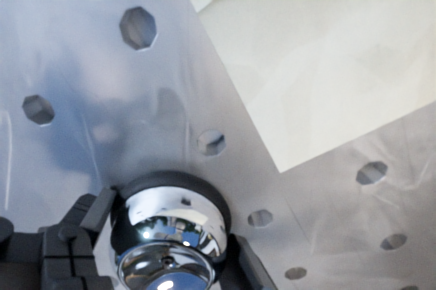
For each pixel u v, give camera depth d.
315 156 0.104
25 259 0.064
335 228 0.125
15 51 0.089
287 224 0.126
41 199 0.125
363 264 0.138
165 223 0.089
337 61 0.085
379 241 0.129
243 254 0.106
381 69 0.086
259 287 0.089
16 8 0.082
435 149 0.101
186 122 0.100
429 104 0.092
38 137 0.106
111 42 0.086
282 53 0.085
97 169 0.114
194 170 0.111
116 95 0.095
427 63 0.084
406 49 0.082
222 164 0.109
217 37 0.083
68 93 0.096
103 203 0.097
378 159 0.104
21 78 0.094
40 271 0.061
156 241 0.088
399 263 0.136
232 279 0.107
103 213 0.090
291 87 0.090
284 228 0.127
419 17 0.077
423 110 0.093
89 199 0.103
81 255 0.066
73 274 0.059
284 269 0.144
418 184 0.110
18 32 0.086
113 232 0.100
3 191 0.123
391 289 0.148
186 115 0.098
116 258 0.095
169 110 0.097
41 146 0.109
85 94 0.096
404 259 0.135
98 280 0.054
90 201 0.102
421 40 0.081
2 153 0.111
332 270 0.142
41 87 0.095
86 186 0.119
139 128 0.102
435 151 0.101
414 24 0.079
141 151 0.108
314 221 0.124
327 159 0.105
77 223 0.086
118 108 0.098
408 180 0.109
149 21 0.092
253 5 0.078
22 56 0.090
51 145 0.108
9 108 0.100
